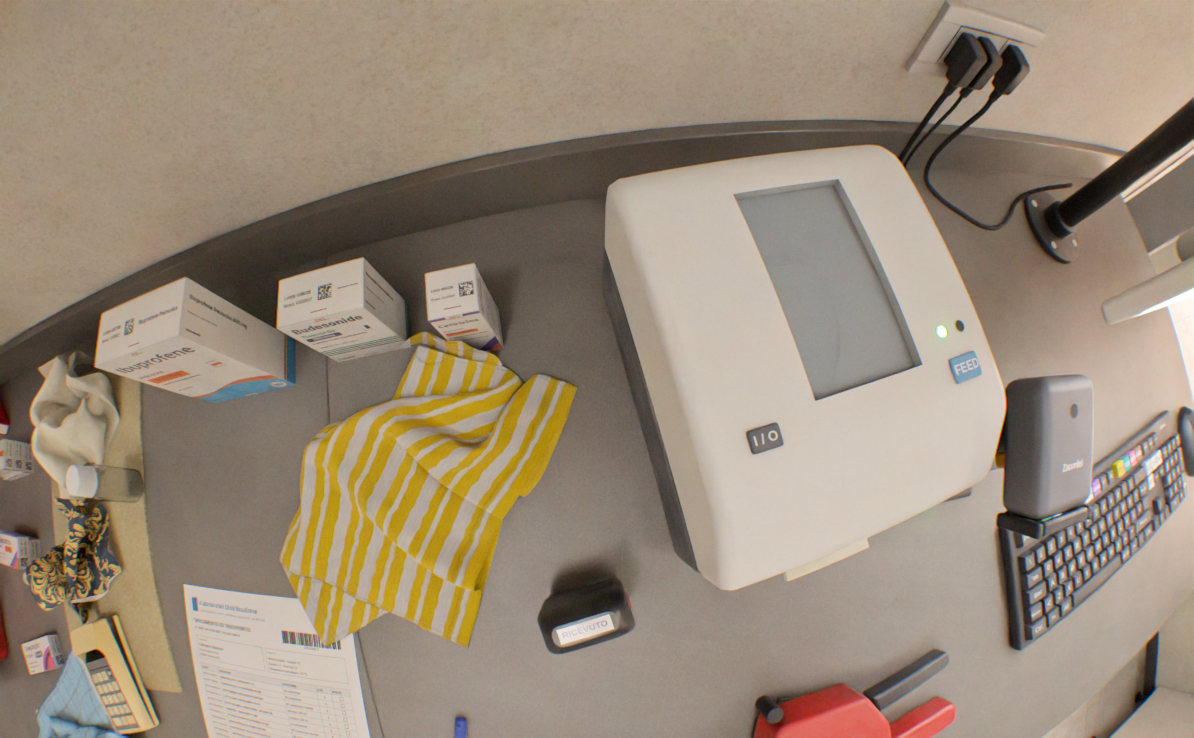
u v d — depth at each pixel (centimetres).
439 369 37.6
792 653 32.2
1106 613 29.5
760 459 19.4
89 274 32.3
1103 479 31.2
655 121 35.7
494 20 23.8
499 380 37.4
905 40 26.8
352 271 30.8
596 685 32.2
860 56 29.0
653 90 32.1
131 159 23.2
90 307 34.8
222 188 30.4
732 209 22.4
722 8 24.8
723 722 31.0
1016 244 40.8
